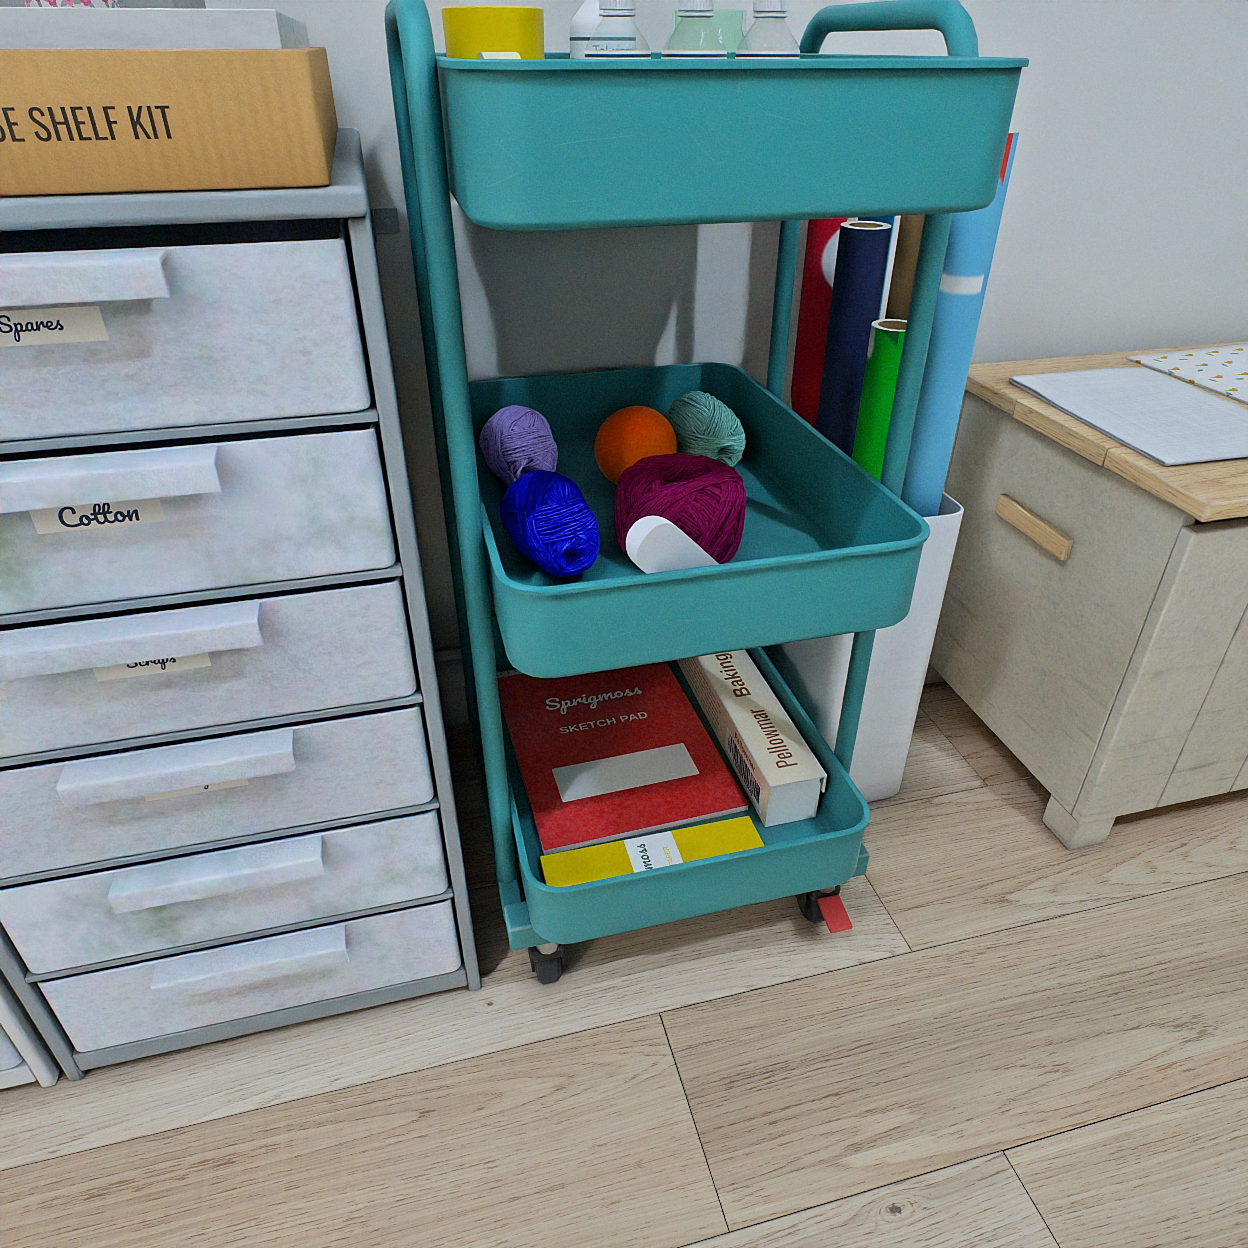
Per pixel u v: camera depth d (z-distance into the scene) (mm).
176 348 490
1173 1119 753
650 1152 729
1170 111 993
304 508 556
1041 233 1032
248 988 771
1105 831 999
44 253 452
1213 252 1104
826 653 941
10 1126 747
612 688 1051
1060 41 923
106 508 525
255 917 729
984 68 466
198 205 452
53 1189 705
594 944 898
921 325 632
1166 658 860
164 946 721
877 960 884
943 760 1130
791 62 438
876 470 841
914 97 465
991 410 1023
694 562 611
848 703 821
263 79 432
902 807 1060
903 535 672
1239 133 1029
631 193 454
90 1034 752
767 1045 808
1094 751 937
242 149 445
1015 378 1002
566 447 955
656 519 566
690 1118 753
